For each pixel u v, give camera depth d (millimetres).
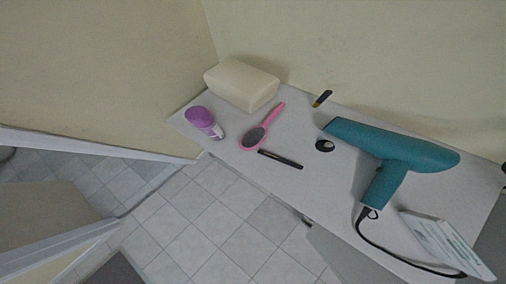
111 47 294
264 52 380
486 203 268
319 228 752
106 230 962
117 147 481
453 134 292
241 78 352
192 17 362
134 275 931
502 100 209
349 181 309
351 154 332
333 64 303
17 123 278
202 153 1139
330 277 823
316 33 269
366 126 290
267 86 338
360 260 476
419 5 176
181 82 487
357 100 349
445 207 272
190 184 1135
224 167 1160
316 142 348
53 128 325
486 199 270
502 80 192
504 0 145
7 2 188
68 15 229
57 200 1033
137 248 996
